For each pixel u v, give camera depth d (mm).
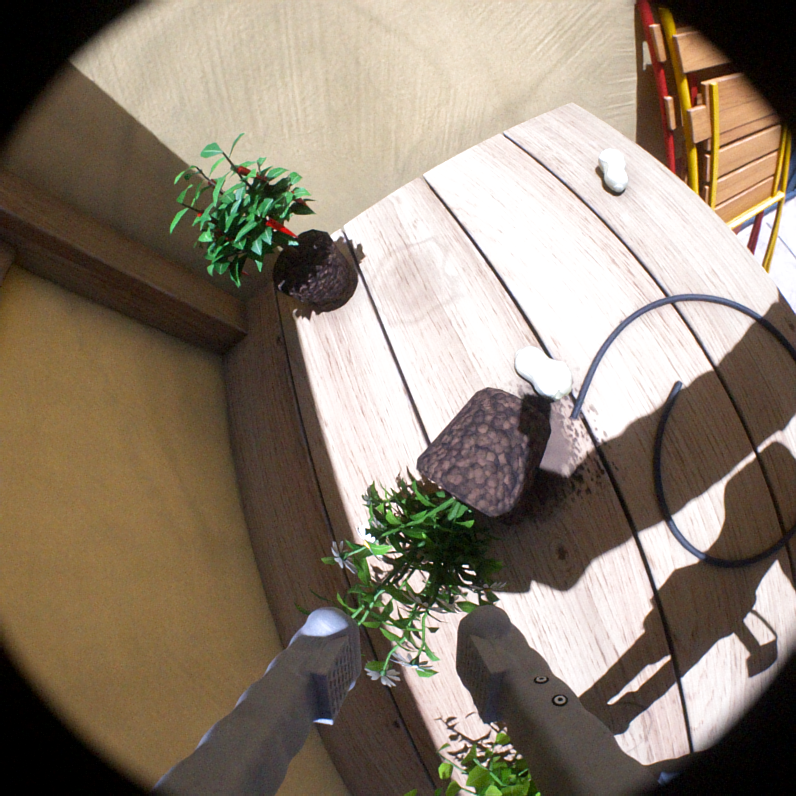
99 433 247
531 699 65
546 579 218
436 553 186
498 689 79
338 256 326
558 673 189
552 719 56
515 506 187
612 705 159
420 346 315
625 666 167
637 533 198
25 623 105
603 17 204
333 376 352
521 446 190
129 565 216
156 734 134
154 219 324
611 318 242
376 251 371
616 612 186
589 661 182
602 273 253
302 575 311
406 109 321
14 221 153
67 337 242
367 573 213
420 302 327
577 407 235
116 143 218
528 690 70
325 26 203
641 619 175
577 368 247
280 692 71
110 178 248
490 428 194
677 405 204
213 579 286
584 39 241
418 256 342
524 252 290
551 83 309
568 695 63
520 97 328
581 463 230
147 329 353
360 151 359
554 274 273
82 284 256
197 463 346
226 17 159
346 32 216
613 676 169
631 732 140
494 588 175
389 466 299
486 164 336
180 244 374
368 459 310
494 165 330
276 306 429
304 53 226
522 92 321
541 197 295
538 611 213
